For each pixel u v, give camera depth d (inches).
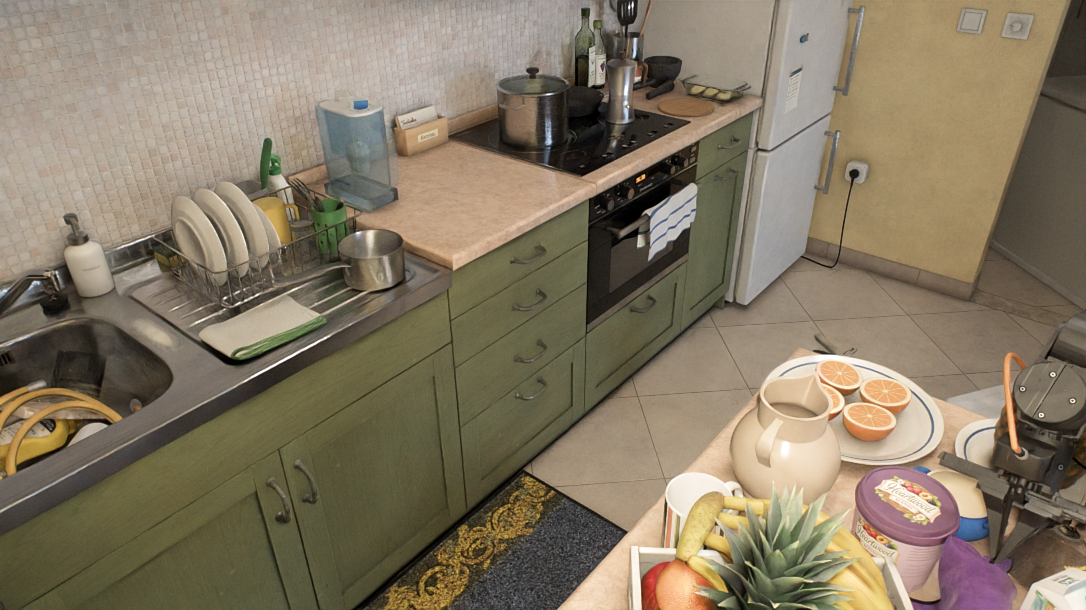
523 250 74.06
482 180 79.78
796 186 121.31
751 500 32.25
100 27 59.86
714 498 32.19
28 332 58.38
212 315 60.37
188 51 65.74
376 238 66.48
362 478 66.97
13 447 51.36
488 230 69.46
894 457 42.53
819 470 37.18
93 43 59.85
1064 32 203.77
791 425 36.73
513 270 73.85
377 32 80.42
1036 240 131.38
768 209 114.87
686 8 106.93
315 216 65.70
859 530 35.57
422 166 83.45
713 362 111.09
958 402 52.48
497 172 81.67
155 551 52.11
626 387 106.26
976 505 39.51
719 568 24.16
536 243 75.36
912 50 115.09
